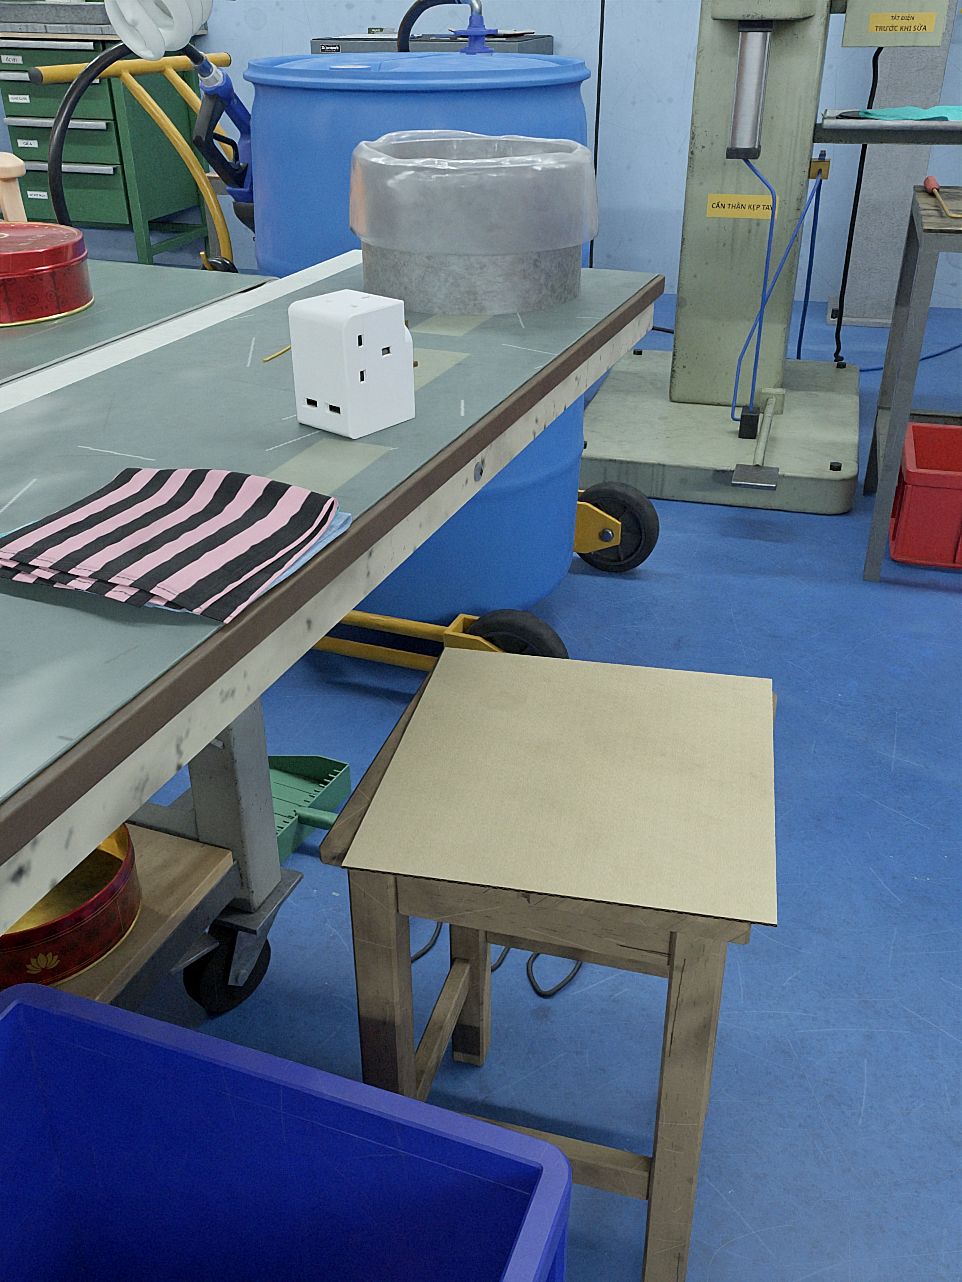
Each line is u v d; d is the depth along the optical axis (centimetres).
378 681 195.5
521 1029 130.0
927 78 363.6
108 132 412.8
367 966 88.6
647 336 389.1
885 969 138.0
